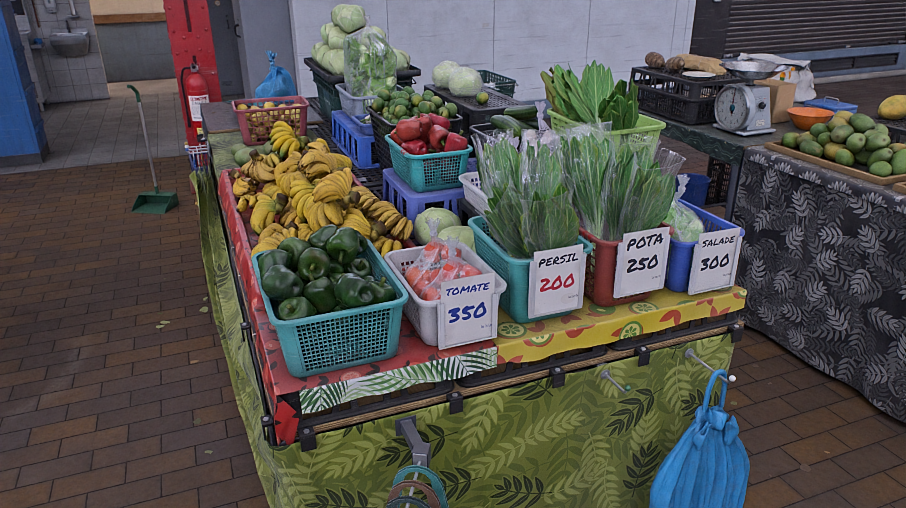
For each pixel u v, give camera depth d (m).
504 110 2.625
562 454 1.712
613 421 1.734
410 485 1.303
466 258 1.704
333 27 3.471
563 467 1.732
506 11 7.049
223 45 8.887
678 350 1.720
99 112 8.254
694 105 3.585
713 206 4.685
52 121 7.840
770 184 3.127
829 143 2.991
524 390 1.579
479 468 1.625
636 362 1.680
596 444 1.745
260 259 1.475
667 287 1.756
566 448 1.709
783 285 3.152
